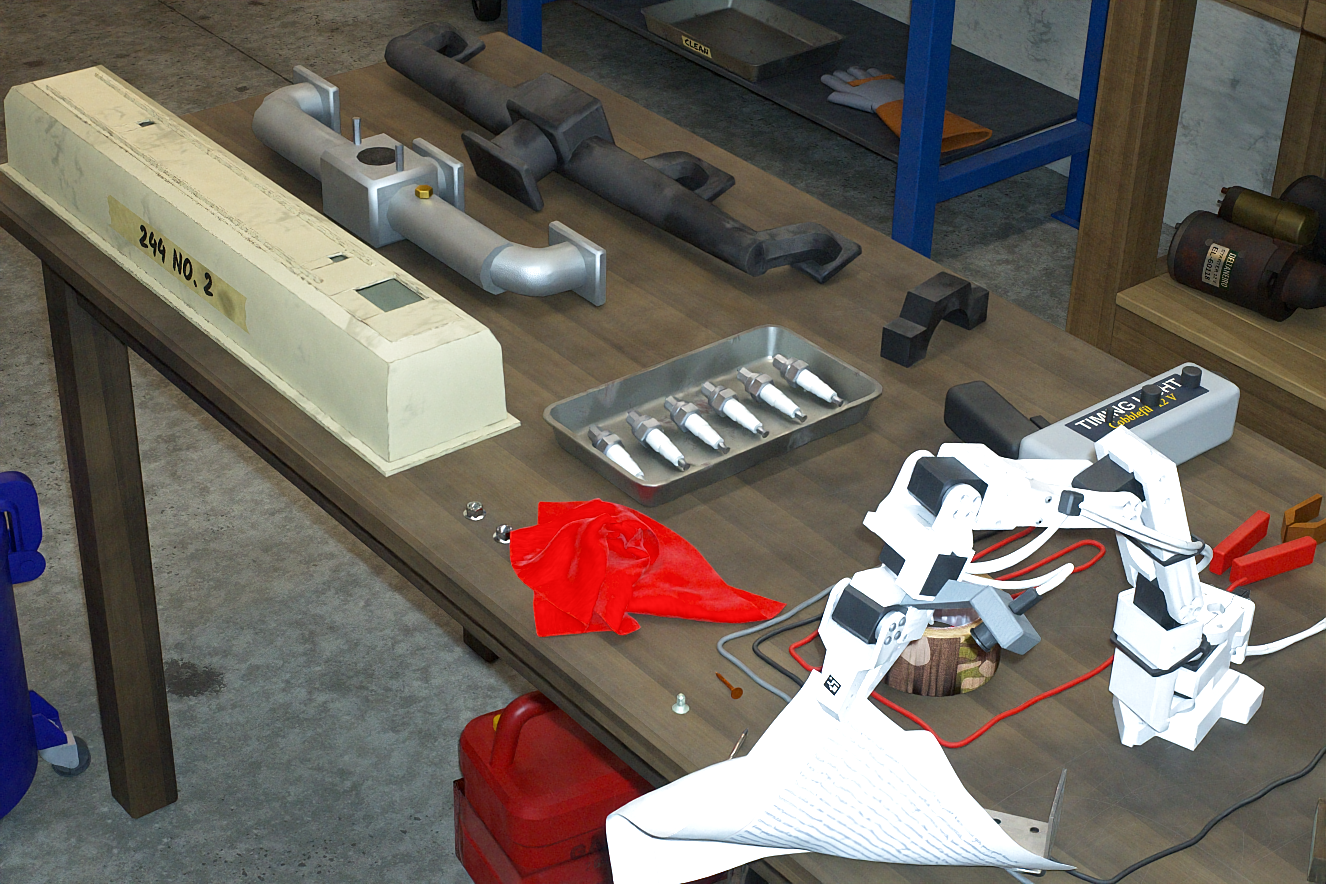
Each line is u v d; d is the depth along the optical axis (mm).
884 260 2179
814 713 1409
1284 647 1671
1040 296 3832
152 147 2123
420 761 2778
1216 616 1577
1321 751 1567
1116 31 3259
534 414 1924
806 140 4340
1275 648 1665
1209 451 1901
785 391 1965
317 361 1891
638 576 1691
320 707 2861
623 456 1838
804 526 1792
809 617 1690
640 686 1616
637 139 2398
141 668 2576
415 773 2759
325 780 2744
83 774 2742
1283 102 3781
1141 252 3418
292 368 1930
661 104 4465
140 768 2640
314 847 2644
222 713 2846
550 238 2104
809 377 1950
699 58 4144
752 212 2259
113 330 2259
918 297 2011
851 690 1380
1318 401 3183
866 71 4082
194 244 2012
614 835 1526
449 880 2603
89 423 2387
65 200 2208
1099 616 1700
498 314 2070
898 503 1367
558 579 1706
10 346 3604
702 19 4299
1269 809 1521
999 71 4126
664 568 1712
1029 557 1763
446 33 2510
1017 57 4224
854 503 1821
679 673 1629
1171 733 1575
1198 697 1585
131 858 2620
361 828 2673
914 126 3676
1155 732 1581
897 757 1407
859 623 1354
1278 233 3308
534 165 2246
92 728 2815
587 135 2250
